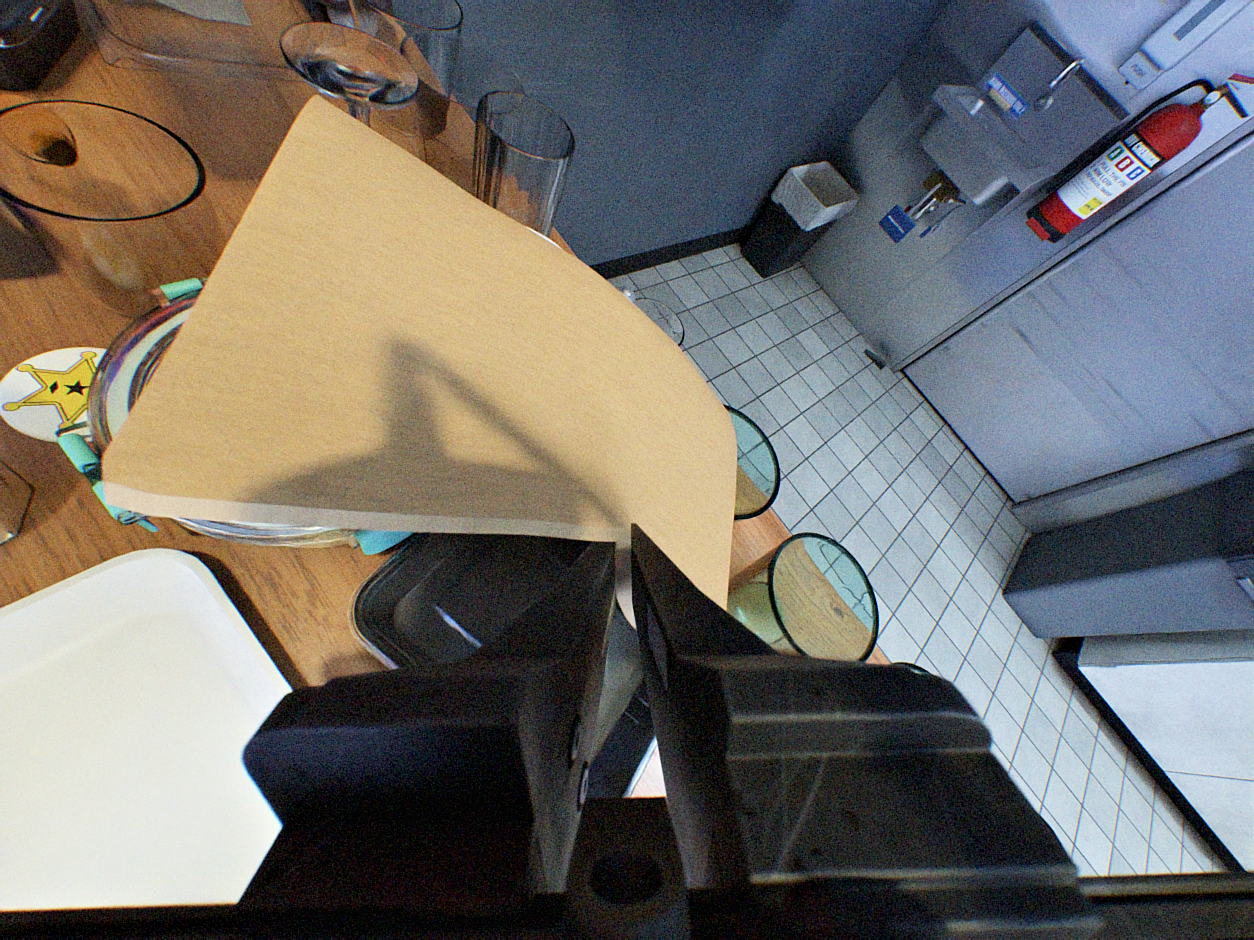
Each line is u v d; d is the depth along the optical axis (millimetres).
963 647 1677
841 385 2050
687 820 72
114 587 197
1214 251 1448
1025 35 1467
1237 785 1528
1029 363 1907
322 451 78
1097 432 1851
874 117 1874
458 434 102
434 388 111
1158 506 1721
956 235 1856
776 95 1429
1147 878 54
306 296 105
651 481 174
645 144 1256
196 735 197
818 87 1531
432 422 101
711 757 55
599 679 99
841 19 1319
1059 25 1439
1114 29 1370
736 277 2074
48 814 173
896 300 2120
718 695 50
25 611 181
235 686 207
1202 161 1362
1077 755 1680
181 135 312
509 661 66
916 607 1667
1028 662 1783
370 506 74
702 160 1476
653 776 264
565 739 70
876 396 2124
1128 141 1352
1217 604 1396
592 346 169
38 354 232
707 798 58
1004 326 1911
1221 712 1469
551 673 59
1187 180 1424
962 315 1964
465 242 151
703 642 74
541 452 119
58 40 295
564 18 850
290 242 110
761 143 1604
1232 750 1494
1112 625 1632
